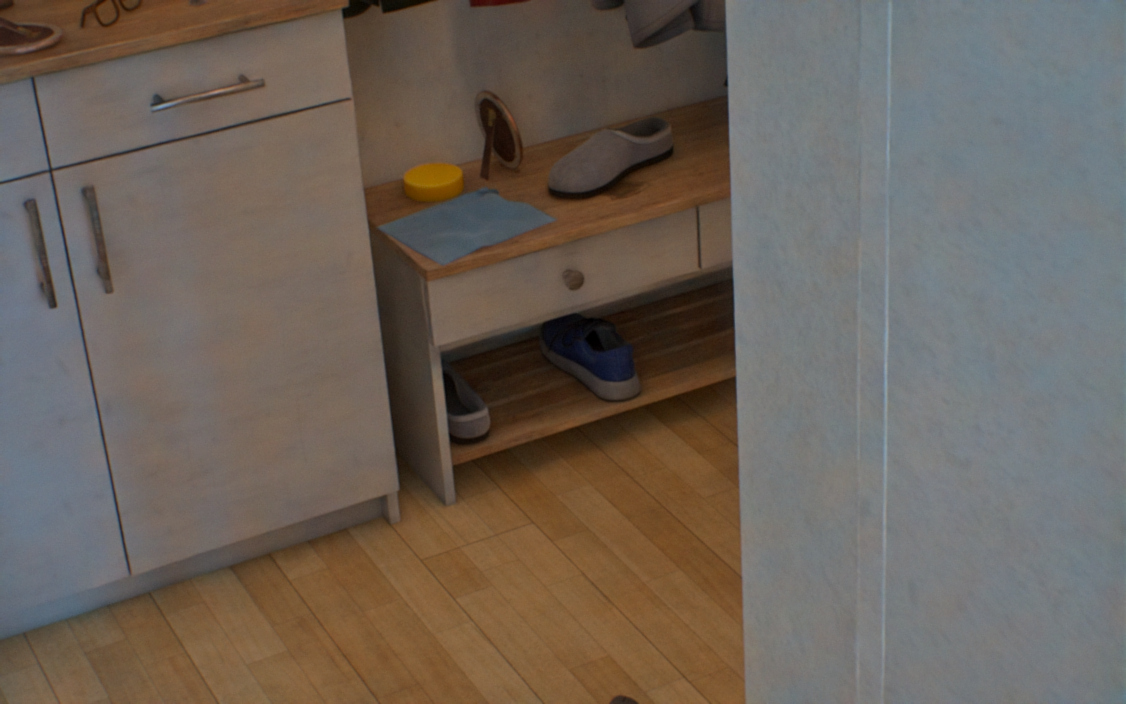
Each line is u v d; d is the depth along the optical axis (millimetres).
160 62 2957
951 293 1309
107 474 3183
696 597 3252
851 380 1495
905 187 1323
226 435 3252
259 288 3175
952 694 1444
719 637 3156
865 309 1404
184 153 3030
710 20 3389
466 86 3616
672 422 3728
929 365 1355
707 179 3523
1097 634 1268
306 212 3160
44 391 3079
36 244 2939
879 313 1389
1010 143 1212
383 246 3452
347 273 3236
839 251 1461
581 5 3657
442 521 3490
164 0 3058
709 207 3510
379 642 3201
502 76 3641
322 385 3296
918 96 1283
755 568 1718
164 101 2942
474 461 3654
